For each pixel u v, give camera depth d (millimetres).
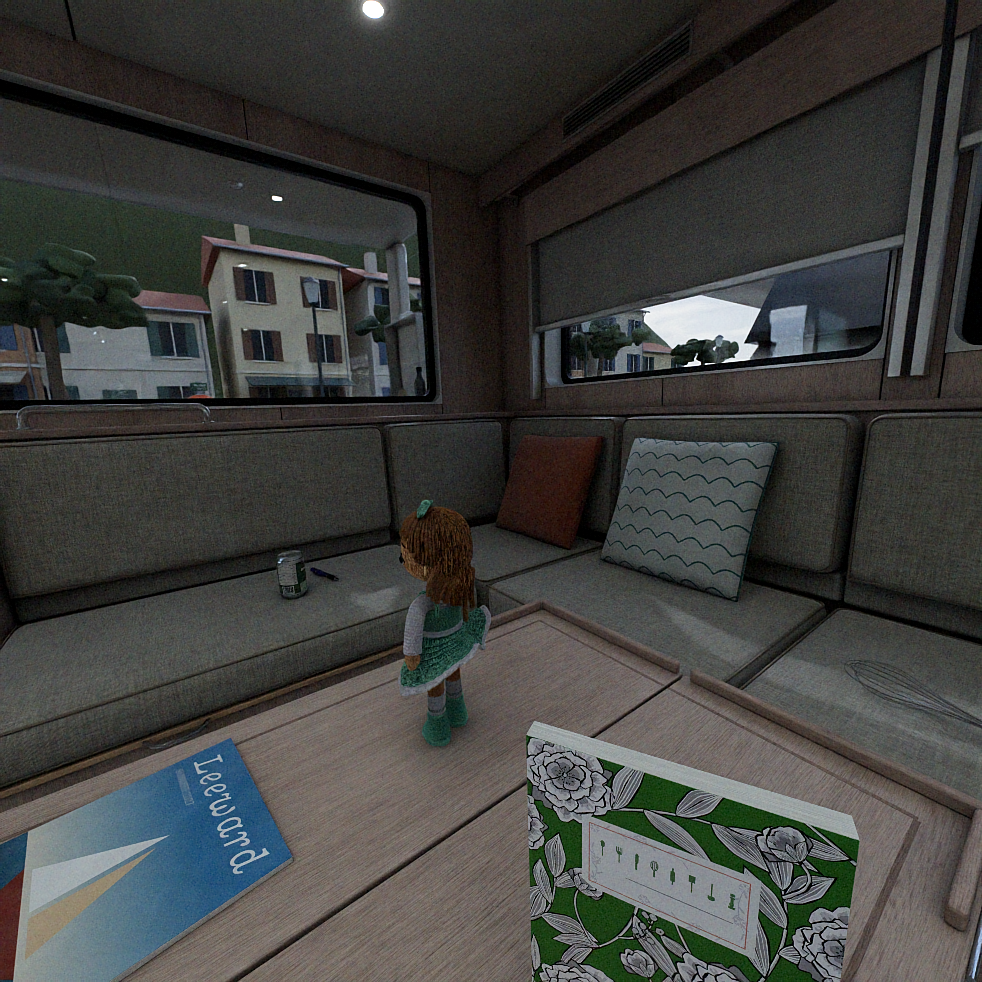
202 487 1276
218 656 891
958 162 892
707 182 1272
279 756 518
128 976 317
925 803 429
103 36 1171
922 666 771
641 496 1243
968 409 902
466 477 1814
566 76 1369
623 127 1472
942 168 880
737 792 206
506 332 2096
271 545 1398
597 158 1495
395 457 1632
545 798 249
